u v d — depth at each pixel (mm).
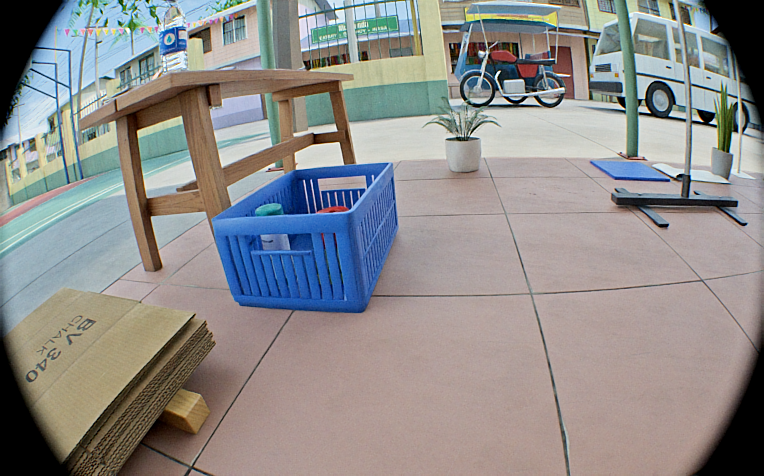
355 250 540
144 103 577
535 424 331
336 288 572
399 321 554
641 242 679
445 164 1570
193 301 660
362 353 490
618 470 237
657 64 4286
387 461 318
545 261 670
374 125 3750
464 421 356
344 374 453
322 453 332
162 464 293
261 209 620
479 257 722
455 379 422
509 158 1598
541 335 473
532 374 405
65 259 997
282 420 379
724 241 597
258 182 1668
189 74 539
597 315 485
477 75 5327
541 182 1188
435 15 3935
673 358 350
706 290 456
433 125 3209
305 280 578
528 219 882
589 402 337
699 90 4133
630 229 751
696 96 4207
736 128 4055
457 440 333
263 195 745
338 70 4505
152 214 785
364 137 2803
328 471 309
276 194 808
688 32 3770
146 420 306
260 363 481
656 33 4749
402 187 1275
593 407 328
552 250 709
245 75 726
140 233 774
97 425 238
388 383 430
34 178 6877
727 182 1031
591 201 963
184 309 632
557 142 1983
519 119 3412
